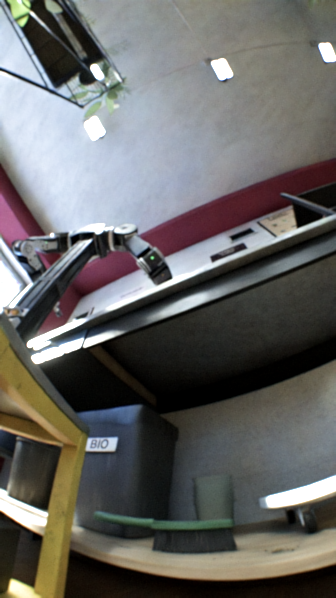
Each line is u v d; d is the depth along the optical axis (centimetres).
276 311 66.9
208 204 222.5
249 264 55.7
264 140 187.9
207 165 207.5
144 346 75.2
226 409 80.7
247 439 66.5
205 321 68.5
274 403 72.9
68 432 26.7
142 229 250.3
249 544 18.9
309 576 18.0
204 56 132.7
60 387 76.1
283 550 12.7
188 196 228.2
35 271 71.0
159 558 15.4
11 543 9.9
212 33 113.7
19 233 211.0
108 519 24.4
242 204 212.0
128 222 244.4
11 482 41.5
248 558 12.9
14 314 35.7
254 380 81.6
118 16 95.1
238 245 189.4
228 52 127.2
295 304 65.4
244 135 186.2
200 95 161.2
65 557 12.9
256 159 201.5
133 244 74.1
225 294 50.4
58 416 24.9
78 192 218.8
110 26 102.7
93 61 56.2
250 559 12.4
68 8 19.8
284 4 76.0
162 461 49.2
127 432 48.1
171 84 153.6
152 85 153.5
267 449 60.0
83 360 64.2
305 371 73.0
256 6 84.2
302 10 76.5
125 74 143.4
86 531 26.2
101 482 38.6
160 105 167.6
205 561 13.9
